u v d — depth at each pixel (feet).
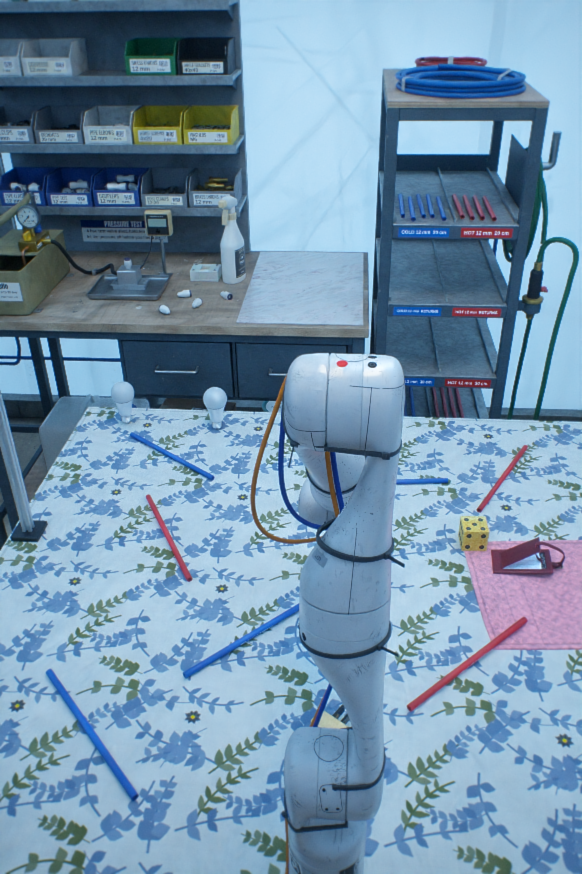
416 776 3.735
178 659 4.377
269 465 6.019
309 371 2.204
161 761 3.825
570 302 9.909
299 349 7.115
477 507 5.527
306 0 8.308
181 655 4.401
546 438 6.291
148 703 4.122
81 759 3.841
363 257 8.456
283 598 4.777
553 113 8.724
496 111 5.921
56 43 7.598
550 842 3.450
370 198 9.397
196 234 8.568
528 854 3.405
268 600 4.765
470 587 4.835
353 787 2.561
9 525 9.227
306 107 8.894
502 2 8.176
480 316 6.817
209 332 7.013
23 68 7.273
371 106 8.831
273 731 3.963
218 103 7.805
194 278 7.893
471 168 7.943
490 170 7.938
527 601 4.708
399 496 5.652
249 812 3.591
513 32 8.325
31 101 7.946
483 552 5.096
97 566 5.053
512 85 6.054
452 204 6.926
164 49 7.546
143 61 7.152
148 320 7.085
